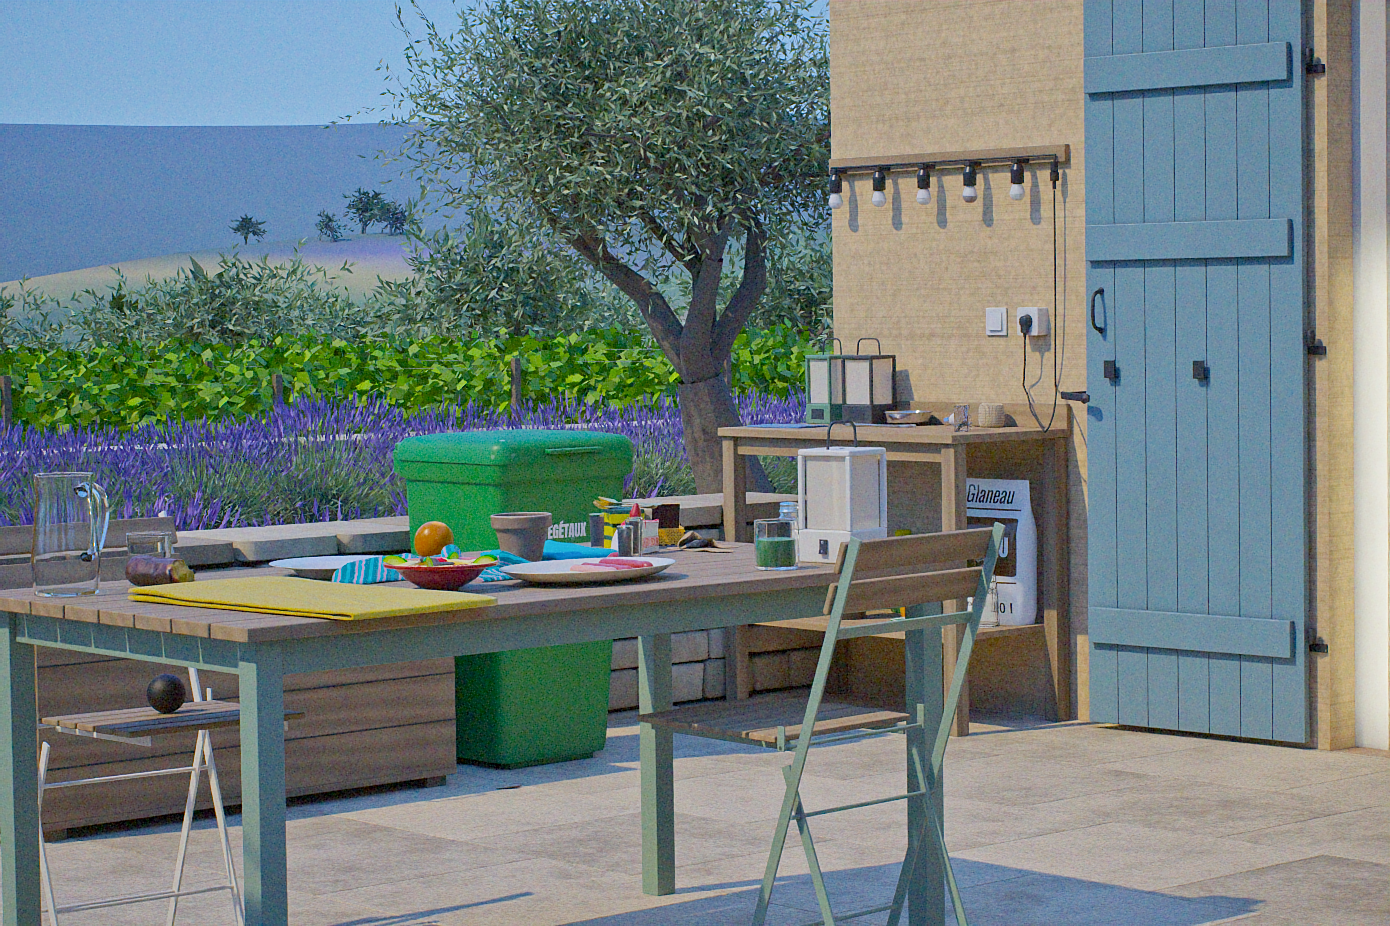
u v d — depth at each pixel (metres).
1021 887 6.411
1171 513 8.525
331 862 6.822
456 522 8.153
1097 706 8.732
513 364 27.028
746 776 7.965
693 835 7.096
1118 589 8.662
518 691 8.109
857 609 5.211
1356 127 8.234
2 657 5.384
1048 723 8.868
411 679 7.788
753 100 15.817
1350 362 8.269
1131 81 8.524
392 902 6.353
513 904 6.312
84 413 27.083
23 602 5.249
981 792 7.650
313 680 7.590
